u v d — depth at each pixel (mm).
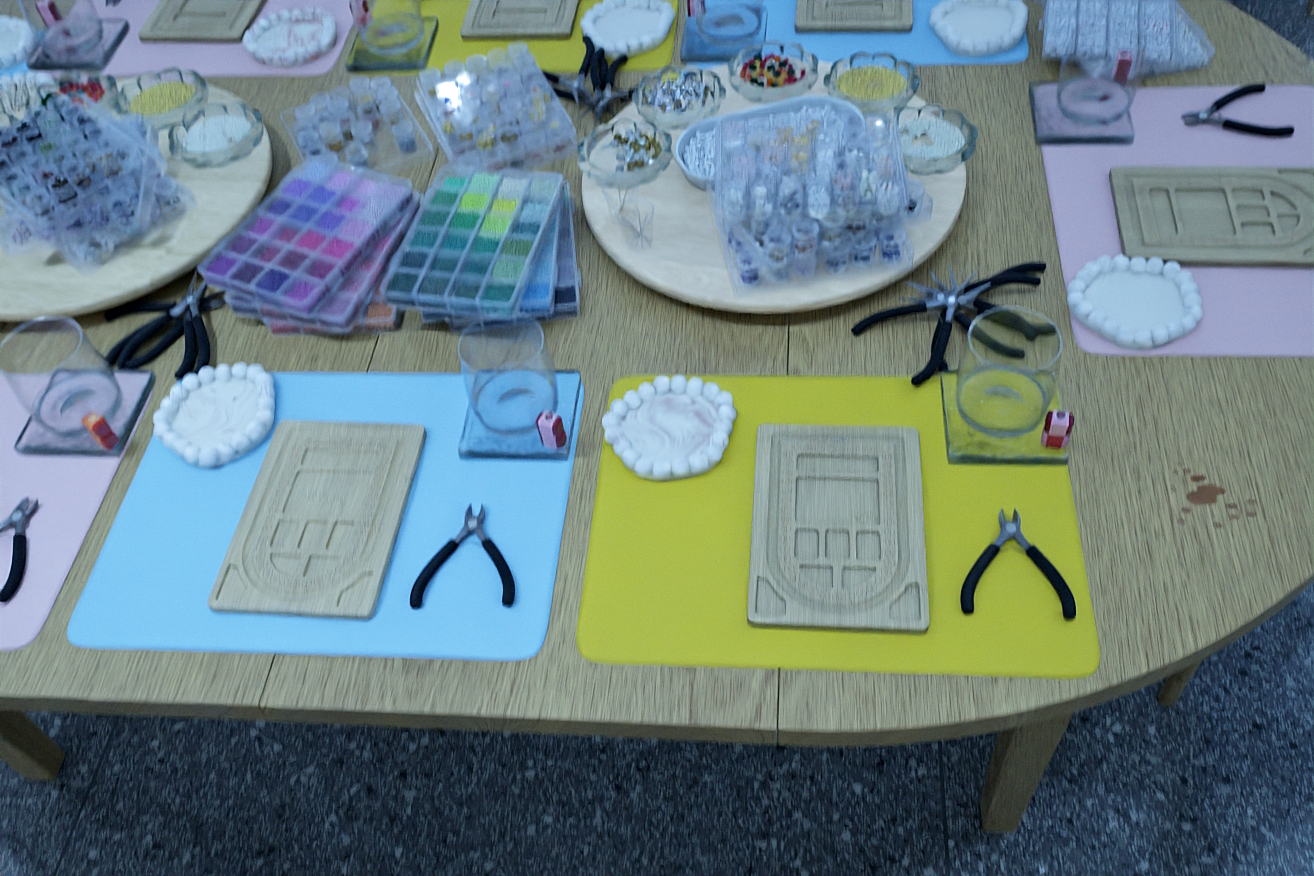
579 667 922
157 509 1052
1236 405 1031
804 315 1140
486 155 1335
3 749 1625
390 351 1154
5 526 1046
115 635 973
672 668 915
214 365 1161
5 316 1183
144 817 1672
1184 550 945
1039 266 1139
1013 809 1492
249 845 1634
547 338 1148
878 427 1033
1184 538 952
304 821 1649
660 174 1234
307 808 1661
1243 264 1128
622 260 1158
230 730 1746
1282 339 1072
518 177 1306
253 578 989
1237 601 914
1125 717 1650
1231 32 1366
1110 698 897
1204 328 1088
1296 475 981
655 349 1128
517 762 1678
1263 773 1587
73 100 1383
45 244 1240
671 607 948
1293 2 2665
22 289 1198
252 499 1038
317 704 920
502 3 1515
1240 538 948
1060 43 1322
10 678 957
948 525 976
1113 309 1102
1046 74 1346
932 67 1372
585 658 926
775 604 934
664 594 956
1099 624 910
